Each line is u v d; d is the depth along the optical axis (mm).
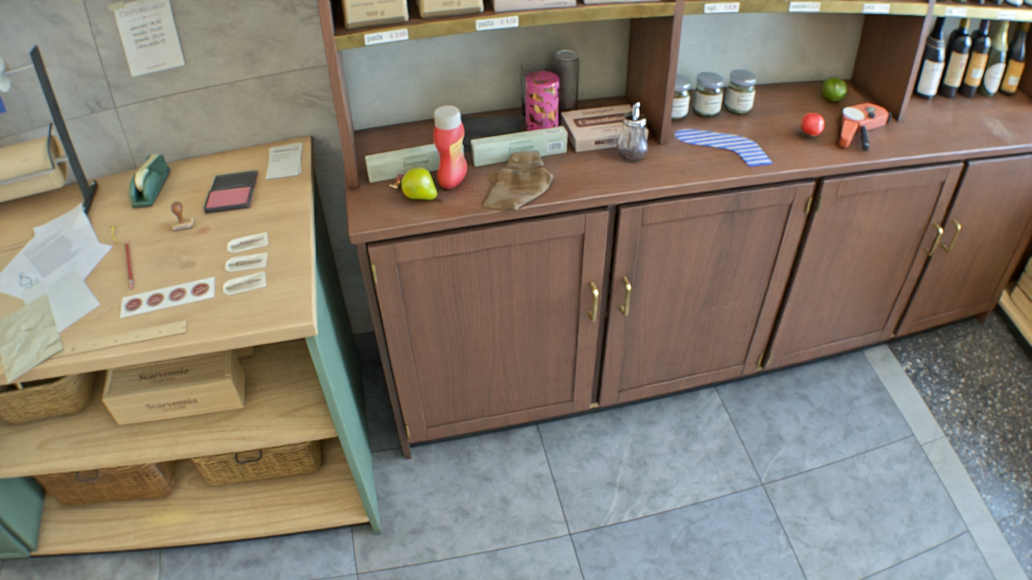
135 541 1783
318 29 1609
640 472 2099
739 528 1945
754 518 1966
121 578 1800
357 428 1889
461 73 1762
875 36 1849
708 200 1674
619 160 1682
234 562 1873
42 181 1475
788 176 1665
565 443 2182
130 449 1564
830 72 1991
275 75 1660
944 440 2110
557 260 1704
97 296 1374
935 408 2208
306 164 1695
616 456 2143
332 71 1410
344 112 1480
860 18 1877
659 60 1627
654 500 2028
